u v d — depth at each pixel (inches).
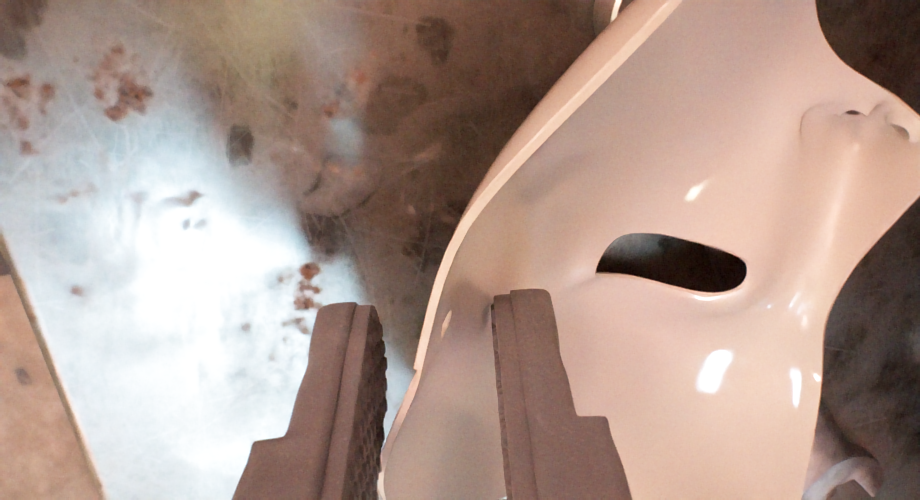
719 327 8.61
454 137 7.09
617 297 8.23
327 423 5.00
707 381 9.00
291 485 4.55
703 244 7.68
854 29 7.81
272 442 4.91
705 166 7.44
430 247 7.51
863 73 8.08
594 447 4.66
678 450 9.24
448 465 7.12
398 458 6.16
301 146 6.72
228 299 7.14
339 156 6.85
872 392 10.38
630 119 6.80
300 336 7.53
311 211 7.00
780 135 7.44
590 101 6.05
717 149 7.39
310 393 5.30
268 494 4.51
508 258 6.56
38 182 6.23
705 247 8.28
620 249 8.17
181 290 6.97
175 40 6.07
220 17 6.09
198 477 7.90
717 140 7.35
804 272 8.19
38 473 46.33
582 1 6.87
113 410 7.30
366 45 6.50
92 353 6.99
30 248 6.44
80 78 5.99
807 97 7.32
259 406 7.74
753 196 7.59
